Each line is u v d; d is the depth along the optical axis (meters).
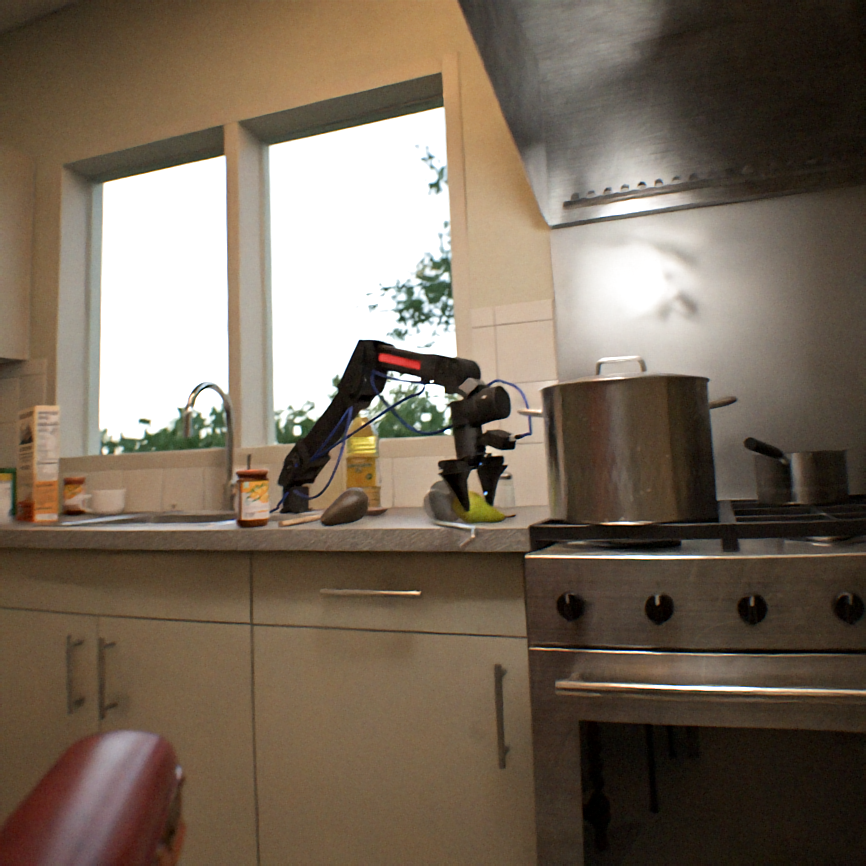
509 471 1.955
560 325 1.951
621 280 1.905
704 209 1.848
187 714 1.576
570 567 1.171
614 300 1.906
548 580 1.182
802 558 1.050
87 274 2.751
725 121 1.812
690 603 1.100
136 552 1.671
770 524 1.111
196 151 2.622
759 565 1.071
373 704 1.424
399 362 1.565
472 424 1.453
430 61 2.177
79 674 1.696
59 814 0.452
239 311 2.335
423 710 1.387
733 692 0.998
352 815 1.415
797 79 1.756
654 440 1.186
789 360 1.738
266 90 2.391
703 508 1.197
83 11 2.751
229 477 2.188
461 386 1.447
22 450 2.149
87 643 1.696
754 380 1.763
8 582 1.808
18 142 2.801
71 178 2.726
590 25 1.836
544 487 1.917
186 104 2.508
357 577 1.465
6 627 1.796
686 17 1.804
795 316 1.743
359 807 1.412
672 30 1.862
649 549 1.212
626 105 1.908
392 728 1.405
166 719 1.595
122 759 0.556
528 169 1.750
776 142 1.762
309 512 1.750
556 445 1.276
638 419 1.192
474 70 2.126
